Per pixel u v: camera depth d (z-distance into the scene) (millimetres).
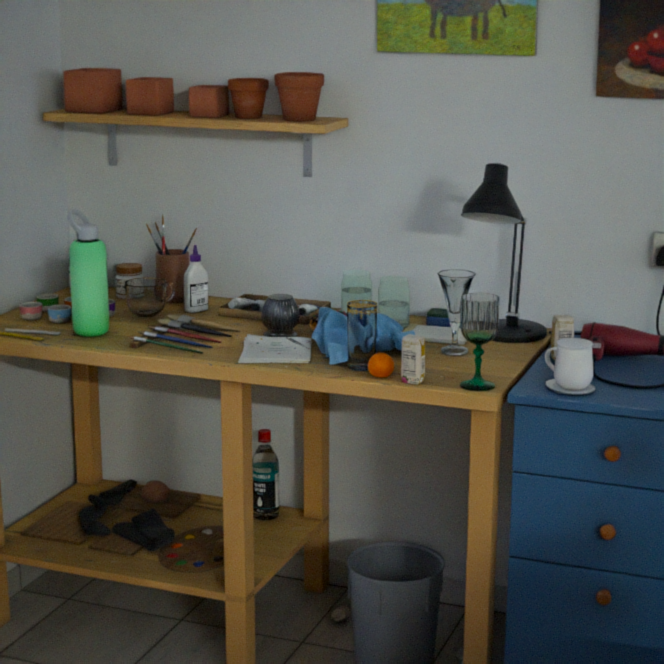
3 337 3390
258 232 3719
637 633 3007
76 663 3453
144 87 3580
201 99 3539
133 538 3616
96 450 4024
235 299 3619
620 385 3016
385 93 3499
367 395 3046
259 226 3713
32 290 3780
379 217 3586
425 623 3361
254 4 3564
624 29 3234
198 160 3729
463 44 3378
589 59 3299
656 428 2880
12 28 3569
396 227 3577
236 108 3520
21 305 3563
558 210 3416
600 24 3250
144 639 3579
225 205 3734
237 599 3335
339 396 3753
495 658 3486
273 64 3586
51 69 3761
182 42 3661
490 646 3161
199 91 3536
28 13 3630
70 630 3624
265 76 3602
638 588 2981
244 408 3213
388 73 3483
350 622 3676
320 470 3750
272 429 3852
